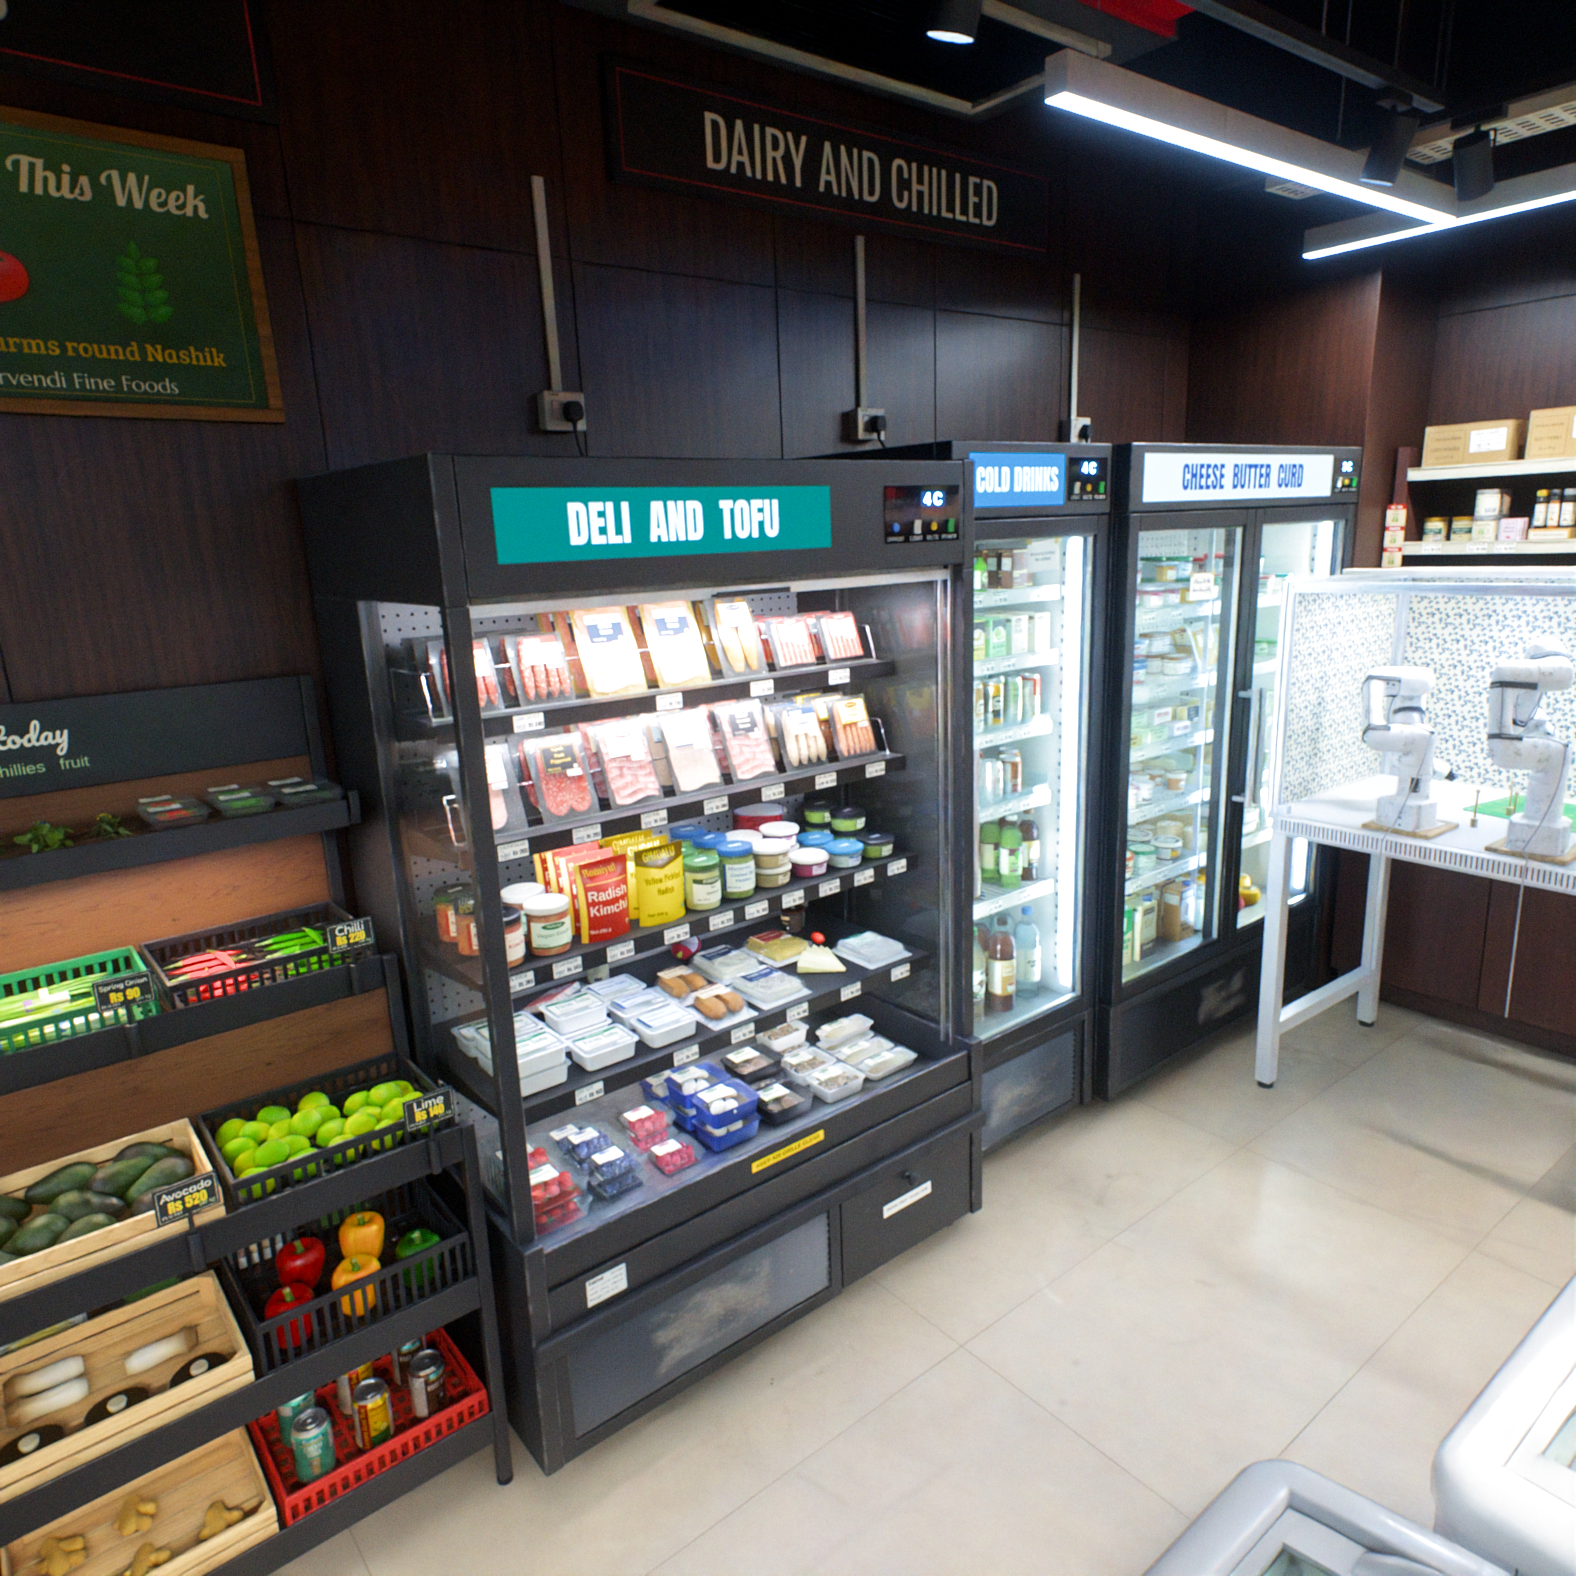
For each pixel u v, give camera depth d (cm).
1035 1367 239.5
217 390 213.7
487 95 237.8
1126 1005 331.8
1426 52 351.5
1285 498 341.2
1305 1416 225.0
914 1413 228.5
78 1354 190.7
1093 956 323.1
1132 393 395.5
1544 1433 117.8
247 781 226.3
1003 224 338.2
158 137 201.0
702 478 199.3
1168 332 402.9
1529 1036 373.0
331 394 227.5
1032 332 357.3
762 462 207.1
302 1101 203.0
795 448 304.5
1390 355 370.9
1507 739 277.7
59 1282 160.6
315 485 213.8
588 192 255.2
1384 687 312.0
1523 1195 293.7
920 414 332.1
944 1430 224.0
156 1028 194.4
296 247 219.6
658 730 245.2
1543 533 355.3
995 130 332.6
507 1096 194.7
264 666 227.7
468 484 172.4
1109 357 384.1
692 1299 228.7
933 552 239.7
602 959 220.2
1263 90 376.5
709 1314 232.2
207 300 210.4
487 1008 191.3
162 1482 201.4
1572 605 323.5
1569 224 355.6
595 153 254.8
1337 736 350.2
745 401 291.6
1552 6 350.3
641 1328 221.2
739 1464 217.9
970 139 326.8
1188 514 309.7
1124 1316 253.7
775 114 281.0
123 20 195.6
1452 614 349.0
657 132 261.5
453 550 172.6
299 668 232.0
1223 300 399.1
